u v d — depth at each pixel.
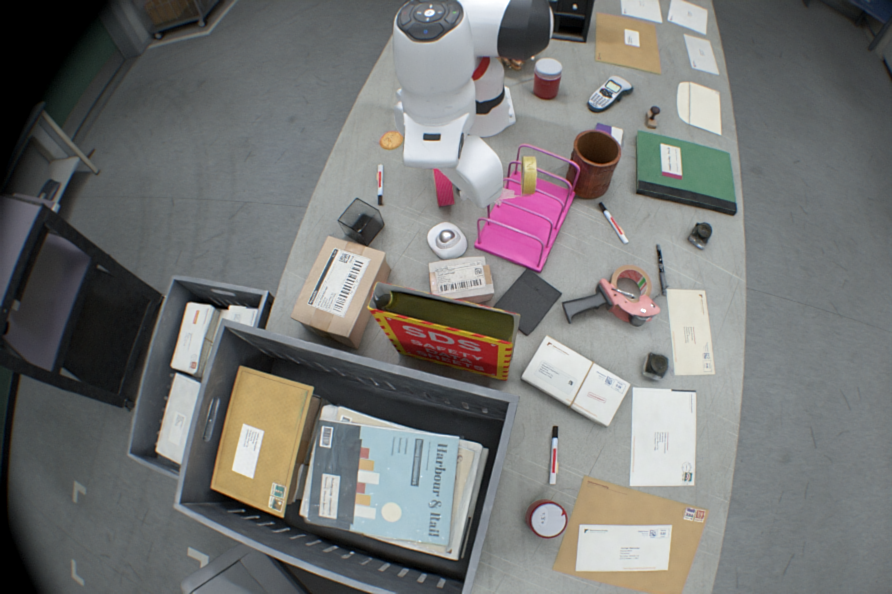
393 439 0.920
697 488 1.078
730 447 1.105
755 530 1.789
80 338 1.692
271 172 2.152
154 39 2.561
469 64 0.459
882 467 1.864
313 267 1.092
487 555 1.026
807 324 2.041
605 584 1.015
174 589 1.606
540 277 1.186
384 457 0.910
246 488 0.840
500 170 0.597
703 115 1.367
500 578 1.013
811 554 1.756
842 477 1.851
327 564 0.788
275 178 2.143
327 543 0.960
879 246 2.199
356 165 1.272
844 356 2.008
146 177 2.154
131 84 2.405
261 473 0.850
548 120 1.333
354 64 2.362
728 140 1.354
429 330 0.877
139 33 2.353
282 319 1.150
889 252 2.195
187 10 2.421
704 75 1.435
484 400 0.889
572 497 1.067
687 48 1.471
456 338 0.883
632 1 1.540
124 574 1.588
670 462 1.091
